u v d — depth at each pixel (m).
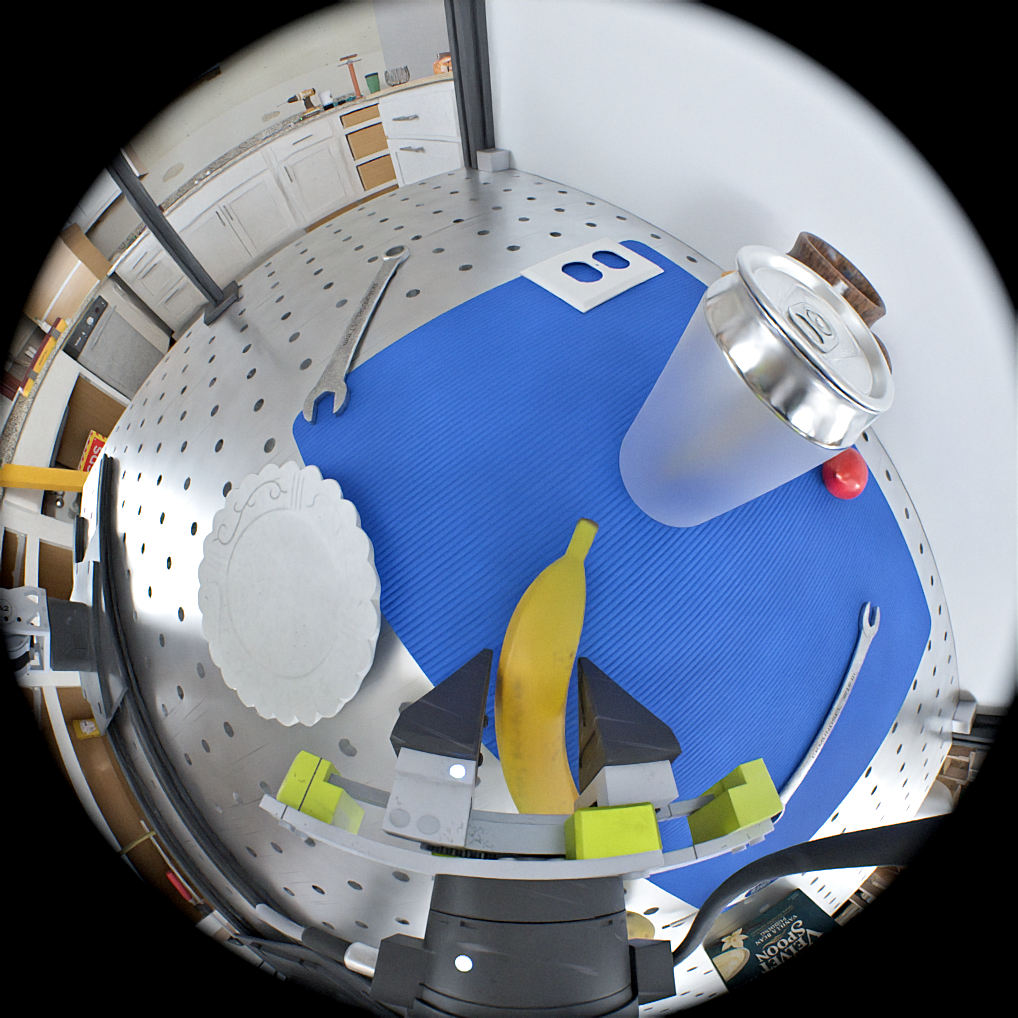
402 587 0.153
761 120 0.069
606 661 0.141
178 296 0.977
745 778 0.059
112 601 0.137
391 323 0.208
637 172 0.207
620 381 0.184
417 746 0.071
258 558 0.149
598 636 0.145
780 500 0.161
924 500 0.141
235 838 0.088
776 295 0.053
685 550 0.155
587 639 0.145
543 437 0.174
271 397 0.195
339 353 0.192
